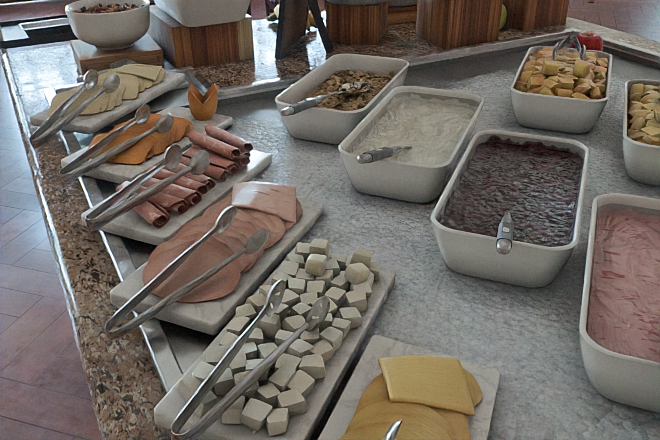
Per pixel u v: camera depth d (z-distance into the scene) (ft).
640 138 3.332
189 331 2.331
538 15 5.887
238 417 1.831
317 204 3.102
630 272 2.428
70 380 6.363
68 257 2.771
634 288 2.342
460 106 3.912
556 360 2.246
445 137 3.520
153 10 5.322
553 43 5.596
